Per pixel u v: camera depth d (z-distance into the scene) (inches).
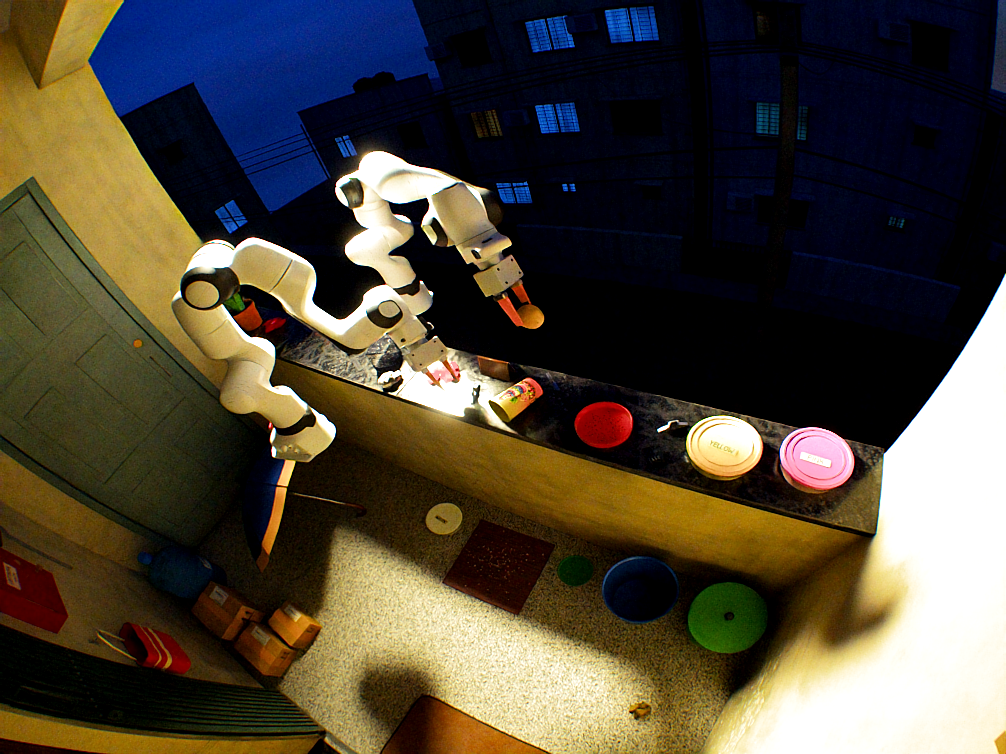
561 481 51.26
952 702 8.75
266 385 40.11
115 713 22.99
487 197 34.66
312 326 39.36
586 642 56.26
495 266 32.53
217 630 60.72
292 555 77.37
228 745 34.99
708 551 48.32
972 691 8.01
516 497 65.78
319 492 87.46
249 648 59.76
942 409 22.59
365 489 85.60
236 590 73.35
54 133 39.32
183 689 38.14
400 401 55.44
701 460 35.23
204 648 58.11
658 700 47.43
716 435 36.54
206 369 77.21
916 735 9.39
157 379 70.00
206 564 72.07
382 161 37.47
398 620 64.48
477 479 67.71
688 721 44.01
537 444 43.80
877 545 26.43
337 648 62.19
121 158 51.07
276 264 32.35
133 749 23.61
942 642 12.32
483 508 76.98
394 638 62.23
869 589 24.25
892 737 10.94
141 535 69.81
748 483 34.37
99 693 25.47
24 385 47.86
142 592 61.50
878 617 20.64
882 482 30.37
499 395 44.77
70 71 35.39
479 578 67.02
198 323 32.92
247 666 61.05
